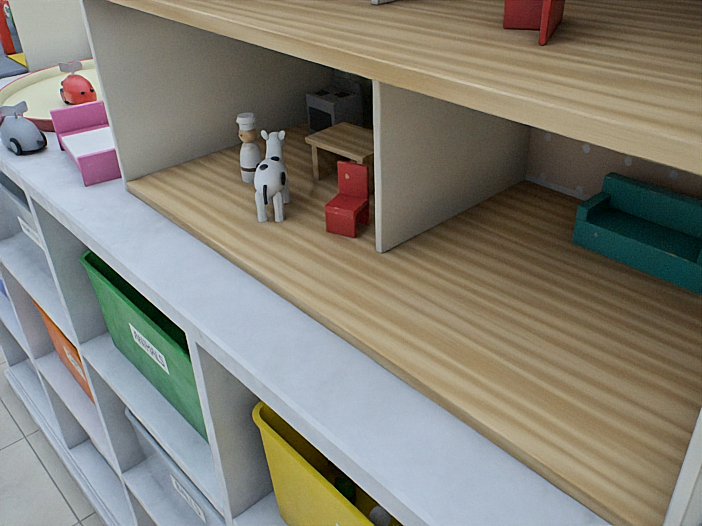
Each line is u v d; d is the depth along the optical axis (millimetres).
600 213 560
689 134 248
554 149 635
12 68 1108
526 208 623
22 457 1587
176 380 775
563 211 615
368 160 637
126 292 944
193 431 812
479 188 626
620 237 530
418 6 450
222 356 497
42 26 1097
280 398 445
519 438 388
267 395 460
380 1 457
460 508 363
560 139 626
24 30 1082
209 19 457
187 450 787
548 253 555
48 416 1602
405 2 462
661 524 337
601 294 504
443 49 358
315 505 598
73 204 693
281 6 467
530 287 515
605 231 538
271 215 631
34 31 1092
